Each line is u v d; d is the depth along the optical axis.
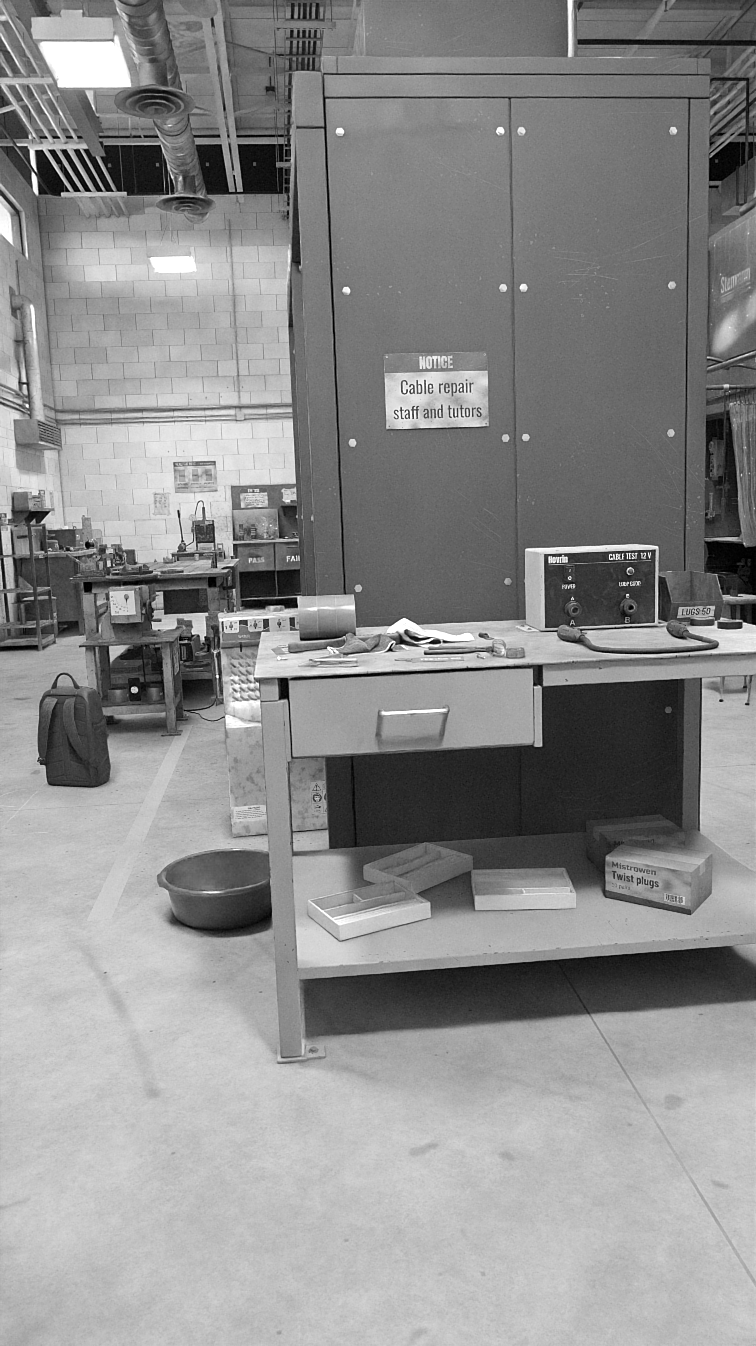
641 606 2.622
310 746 2.112
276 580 12.872
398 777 3.026
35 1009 2.502
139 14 6.867
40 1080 2.181
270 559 12.780
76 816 4.137
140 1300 1.554
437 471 2.894
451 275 2.813
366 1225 1.700
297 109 2.698
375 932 2.362
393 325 2.819
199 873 3.201
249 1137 1.954
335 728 2.111
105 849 3.706
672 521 2.983
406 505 2.901
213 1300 1.548
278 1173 1.843
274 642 2.618
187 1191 1.803
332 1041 2.299
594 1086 2.081
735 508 7.781
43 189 12.506
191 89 11.382
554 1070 2.146
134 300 12.782
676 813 3.050
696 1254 1.605
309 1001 2.492
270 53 10.088
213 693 6.585
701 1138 1.897
